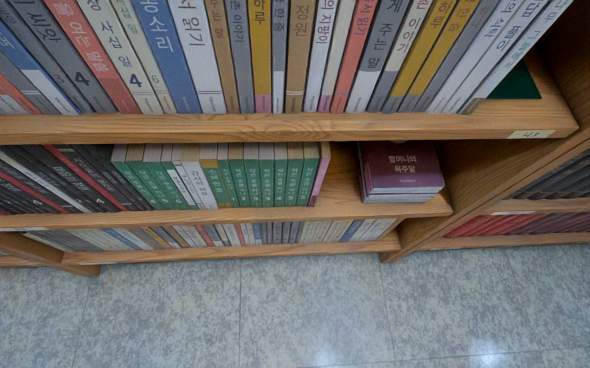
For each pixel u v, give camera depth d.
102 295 0.937
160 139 0.333
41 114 0.320
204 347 0.895
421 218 0.746
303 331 0.930
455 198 0.607
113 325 0.905
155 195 0.517
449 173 0.626
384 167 0.561
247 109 0.331
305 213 0.591
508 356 0.936
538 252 1.083
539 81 0.387
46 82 0.281
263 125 0.333
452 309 0.983
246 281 0.981
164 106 0.321
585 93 0.355
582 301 1.020
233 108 0.330
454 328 0.960
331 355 0.907
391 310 0.971
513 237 0.895
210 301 0.949
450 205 0.617
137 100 0.308
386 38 0.259
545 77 0.391
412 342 0.935
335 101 0.327
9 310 0.904
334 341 0.923
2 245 0.624
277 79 0.294
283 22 0.240
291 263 1.013
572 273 1.058
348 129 0.338
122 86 0.292
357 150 0.642
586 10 0.351
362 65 0.285
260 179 0.495
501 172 0.486
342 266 1.020
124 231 0.667
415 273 1.025
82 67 0.271
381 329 0.945
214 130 0.326
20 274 0.948
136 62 0.266
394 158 0.571
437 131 0.349
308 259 1.022
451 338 0.947
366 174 0.580
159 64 0.272
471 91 0.324
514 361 0.931
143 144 0.427
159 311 0.928
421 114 0.353
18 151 0.376
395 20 0.245
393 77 0.302
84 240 0.714
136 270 0.974
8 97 0.297
